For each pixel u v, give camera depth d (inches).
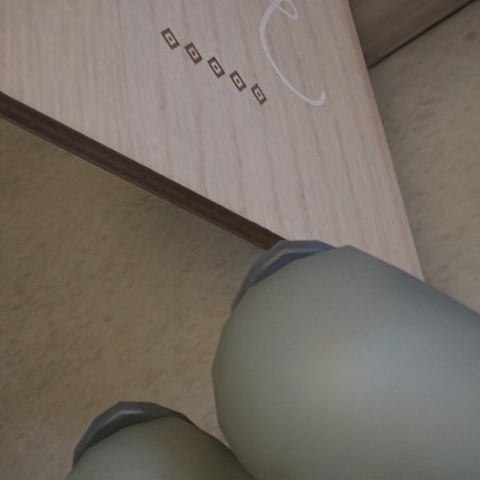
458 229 15.17
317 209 10.50
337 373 3.57
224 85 10.33
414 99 16.60
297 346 3.63
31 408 18.93
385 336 3.61
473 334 3.72
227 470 4.48
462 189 15.40
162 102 9.36
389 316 3.64
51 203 20.96
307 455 3.63
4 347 20.05
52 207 20.89
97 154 8.51
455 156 15.71
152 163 8.80
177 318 17.71
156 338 17.81
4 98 7.87
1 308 20.57
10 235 21.33
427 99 16.45
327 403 3.56
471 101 15.93
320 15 12.93
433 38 16.87
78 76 8.62
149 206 19.22
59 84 8.38
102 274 19.24
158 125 9.14
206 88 10.04
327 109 11.78
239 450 3.84
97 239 19.71
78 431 18.01
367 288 3.72
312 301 3.69
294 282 3.78
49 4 8.81
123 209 19.61
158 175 8.83
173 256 18.35
